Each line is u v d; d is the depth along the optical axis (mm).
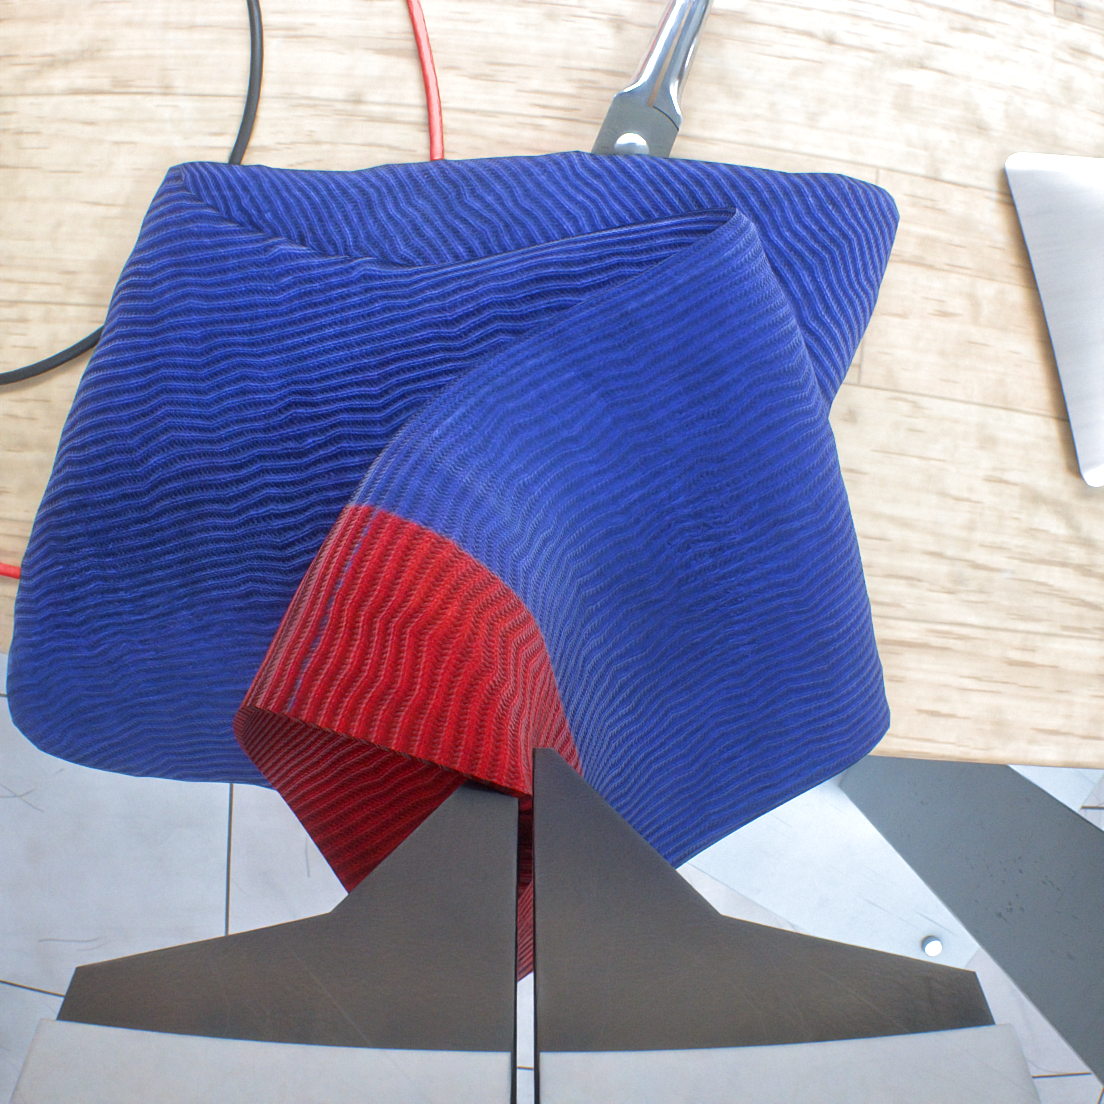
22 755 950
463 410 159
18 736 948
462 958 90
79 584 183
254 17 186
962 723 205
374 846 182
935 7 191
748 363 166
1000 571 202
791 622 181
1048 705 205
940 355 198
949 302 197
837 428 199
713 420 168
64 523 181
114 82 189
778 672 184
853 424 199
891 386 198
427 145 192
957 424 199
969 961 980
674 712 182
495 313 175
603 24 190
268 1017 82
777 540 175
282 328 175
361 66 190
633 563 173
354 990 85
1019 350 198
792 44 191
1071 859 584
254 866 965
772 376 167
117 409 176
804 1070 75
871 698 191
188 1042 76
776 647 182
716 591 178
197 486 179
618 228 175
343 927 95
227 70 189
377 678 132
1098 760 206
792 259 178
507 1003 85
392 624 135
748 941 93
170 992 83
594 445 167
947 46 192
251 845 963
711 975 88
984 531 201
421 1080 75
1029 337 198
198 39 189
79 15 187
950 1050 76
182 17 188
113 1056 74
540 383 164
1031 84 193
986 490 200
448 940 93
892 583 202
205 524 180
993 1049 76
